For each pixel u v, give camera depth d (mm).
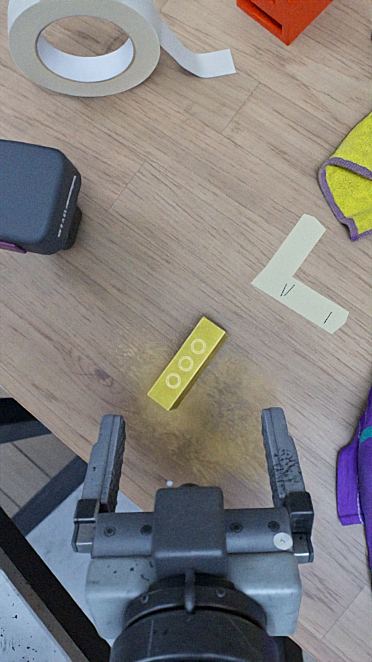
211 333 301
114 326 341
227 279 330
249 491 316
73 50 366
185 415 325
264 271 326
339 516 300
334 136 326
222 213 335
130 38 302
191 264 336
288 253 325
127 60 328
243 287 328
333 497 307
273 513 194
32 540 938
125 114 354
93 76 341
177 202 341
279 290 324
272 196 330
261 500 314
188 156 343
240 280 329
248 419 320
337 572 302
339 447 309
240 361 324
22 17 277
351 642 297
